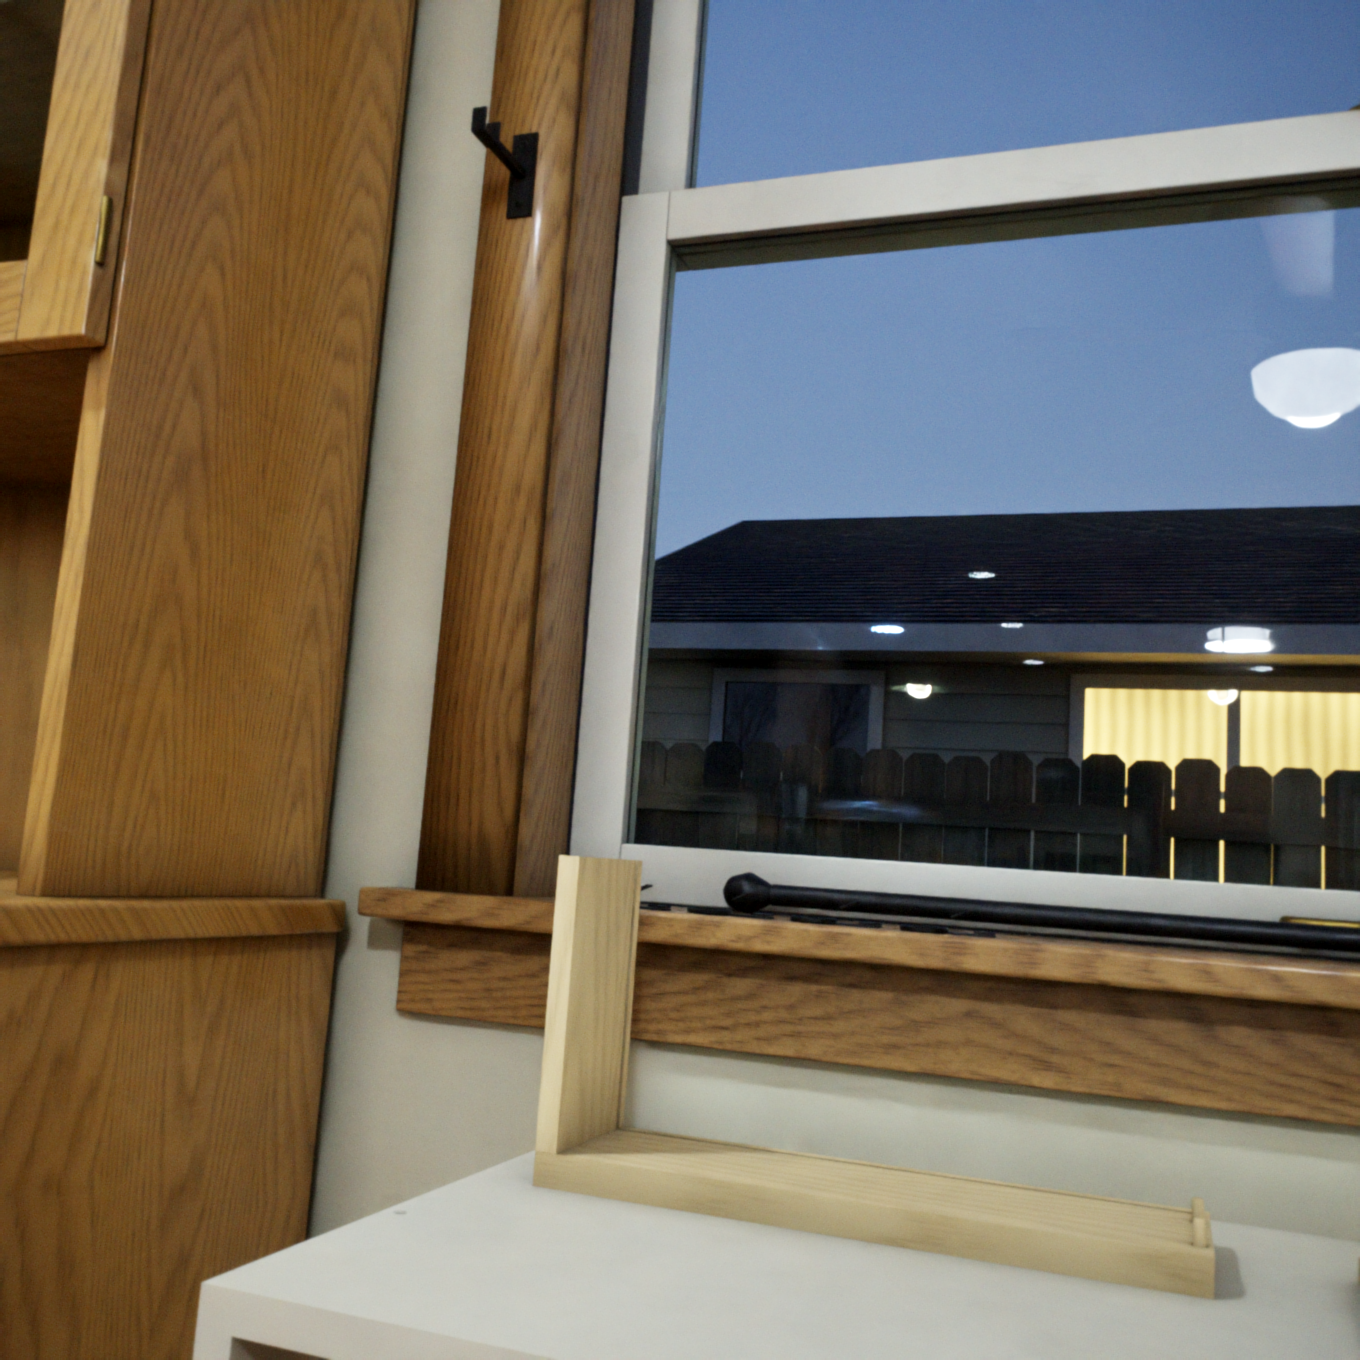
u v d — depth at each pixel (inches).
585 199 43.17
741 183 44.30
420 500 43.03
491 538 41.08
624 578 43.50
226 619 36.96
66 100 33.63
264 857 38.66
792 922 34.85
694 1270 24.45
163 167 34.40
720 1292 23.29
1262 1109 31.57
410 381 43.89
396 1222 26.19
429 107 45.39
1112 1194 32.89
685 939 35.62
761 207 43.90
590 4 43.78
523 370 41.63
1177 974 31.36
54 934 29.85
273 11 38.44
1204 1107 32.03
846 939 34.15
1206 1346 22.25
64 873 31.70
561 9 43.28
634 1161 29.58
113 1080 32.22
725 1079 36.66
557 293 41.88
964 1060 34.06
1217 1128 32.33
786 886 38.65
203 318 35.90
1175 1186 32.44
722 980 36.56
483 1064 39.20
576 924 30.55
